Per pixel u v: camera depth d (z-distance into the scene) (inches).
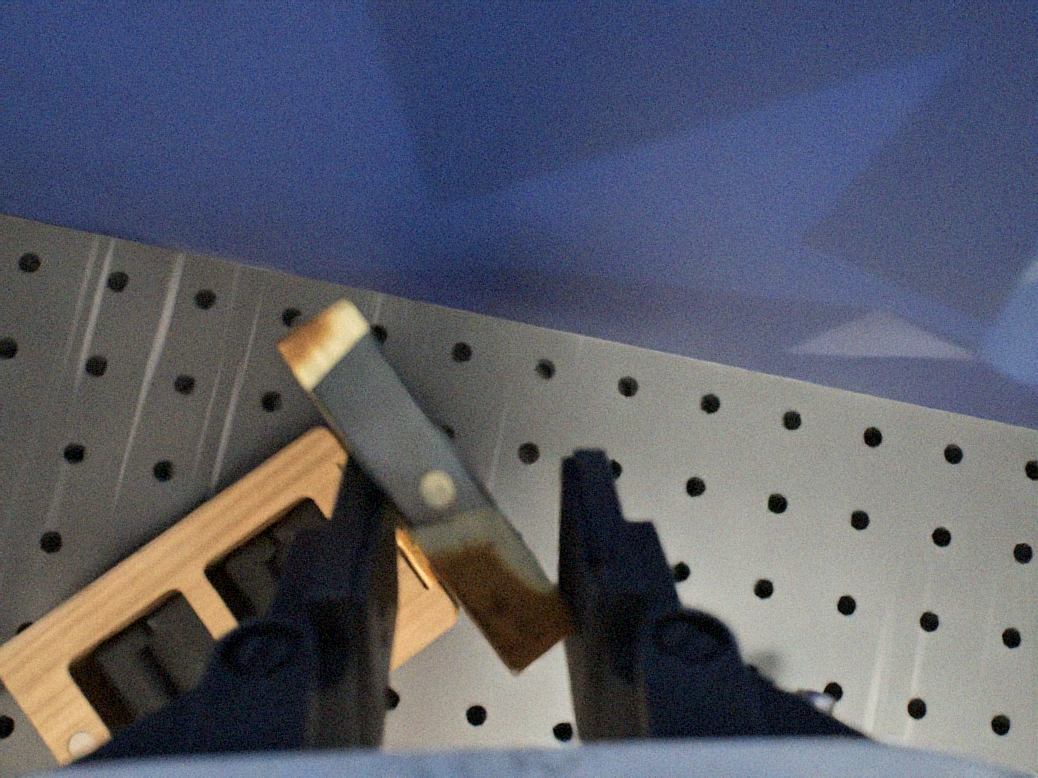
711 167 4.52
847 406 10.15
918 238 4.94
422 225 6.71
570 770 2.56
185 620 8.35
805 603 9.90
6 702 9.25
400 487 4.72
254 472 8.17
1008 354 7.09
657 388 10.02
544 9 3.34
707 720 3.50
